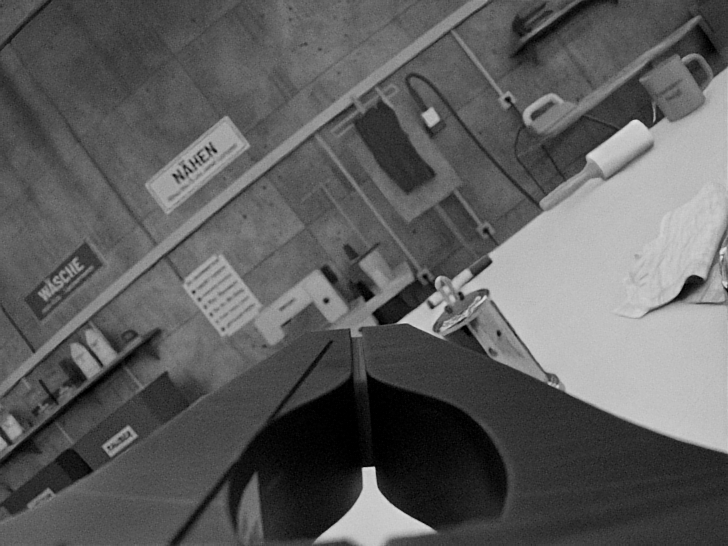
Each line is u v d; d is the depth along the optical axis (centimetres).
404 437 7.4
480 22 287.9
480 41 289.2
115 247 307.6
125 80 296.5
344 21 289.9
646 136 84.4
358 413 8.1
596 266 57.6
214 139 298.4
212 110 297.4
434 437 7.0
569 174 296.0
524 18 262.8
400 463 7.6
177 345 313.1
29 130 301.1
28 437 310.6
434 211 300.5
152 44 293.9
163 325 312.0
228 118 297.0
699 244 37.3
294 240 304.4
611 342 41.2
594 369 39.5
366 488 48.4
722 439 24.4
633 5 283.8
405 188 261.0
